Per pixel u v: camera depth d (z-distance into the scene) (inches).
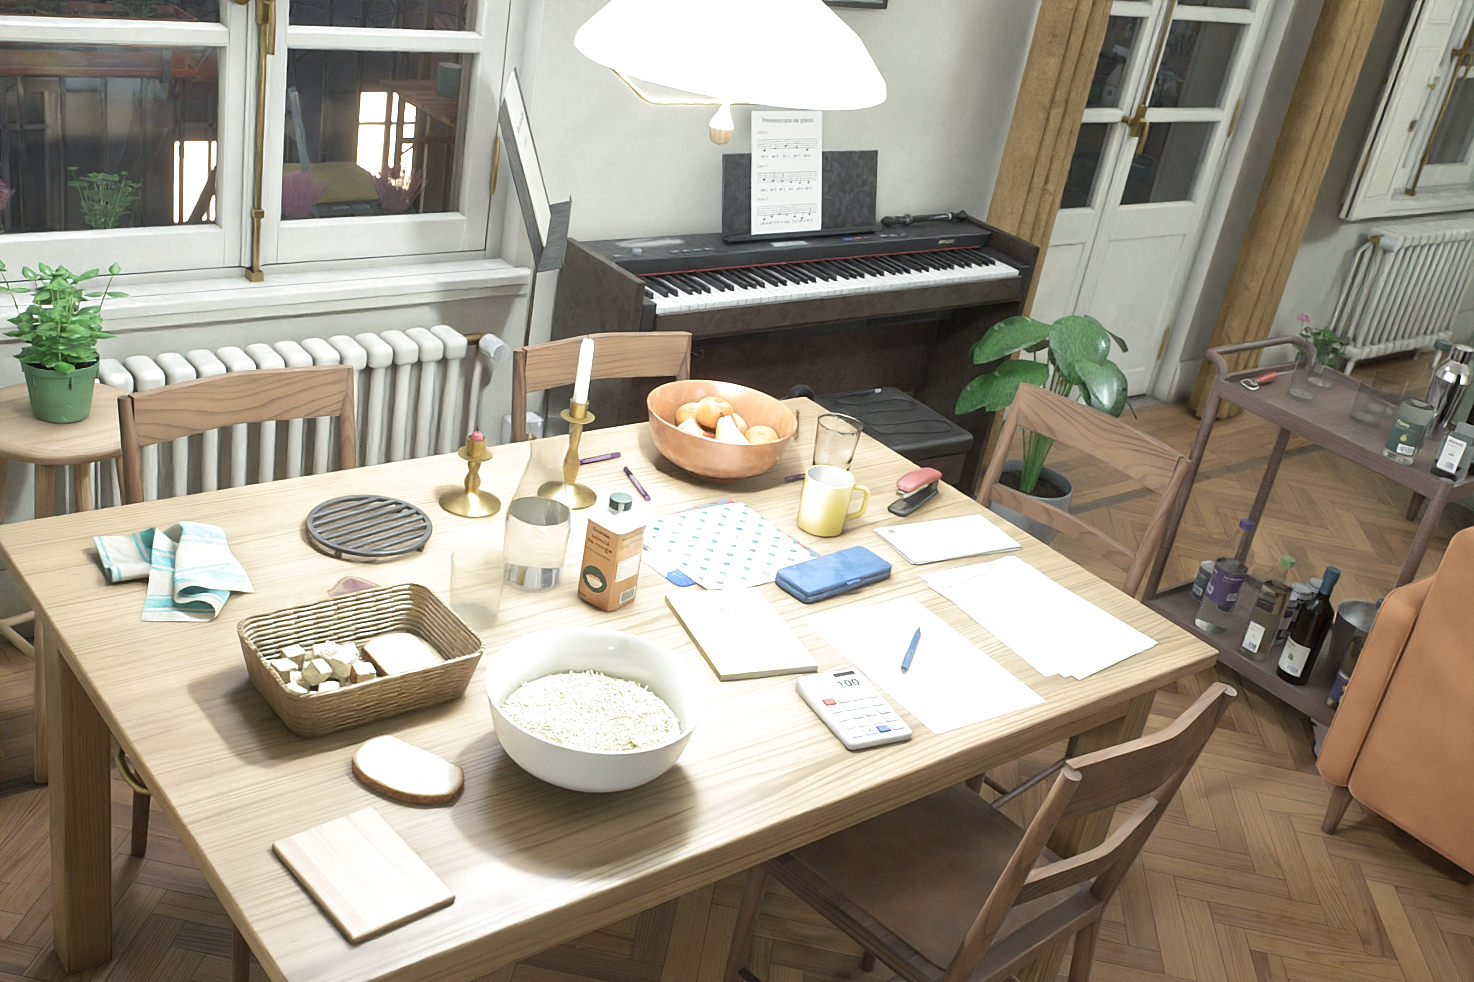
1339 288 237.11
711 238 146.61
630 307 131.40
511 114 109.81
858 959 105.81
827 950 106.09
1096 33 160.99
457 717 73.78
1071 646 90.16
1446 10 205.98
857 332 166.65
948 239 162.60
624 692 73.88
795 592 89.70
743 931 90.25
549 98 131.65
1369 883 123.87
